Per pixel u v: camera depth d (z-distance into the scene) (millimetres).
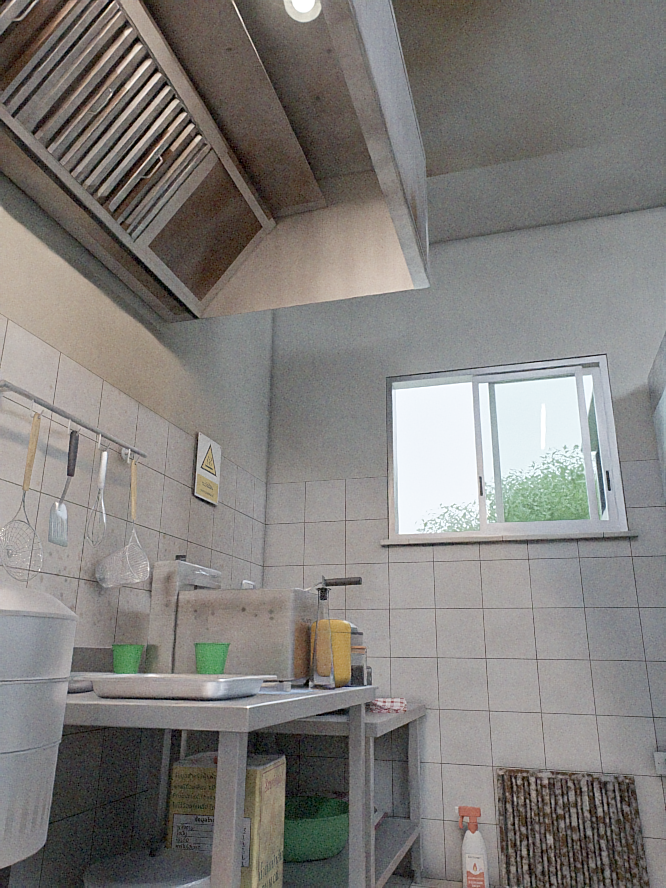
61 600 1810
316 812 2411
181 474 2488
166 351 2452
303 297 2328
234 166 2142
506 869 2488
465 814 2555
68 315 1929
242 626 1764
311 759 2868
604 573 2758
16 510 1676
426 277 2149
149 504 2263
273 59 1969
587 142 2760
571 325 3102
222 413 2872
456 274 3343
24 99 1576
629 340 3007
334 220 2385
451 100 2557
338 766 2829
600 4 2191
